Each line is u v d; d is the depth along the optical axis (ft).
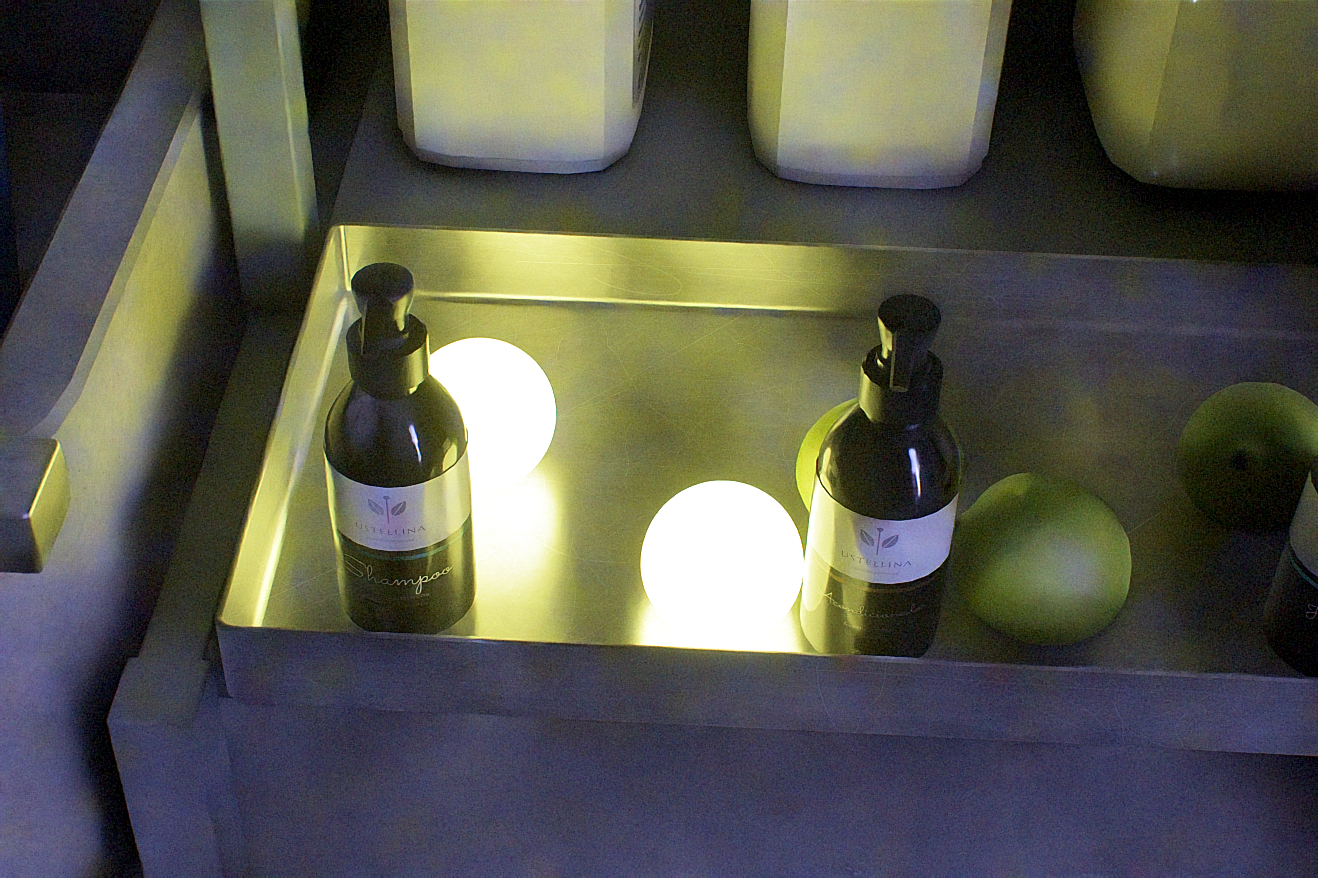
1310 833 3.026
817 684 2.485
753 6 3.350
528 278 3.177
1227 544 2.817
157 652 2.628
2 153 3.121
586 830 2.994
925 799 3.055
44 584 2.513
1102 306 3.166
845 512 2.435
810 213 3.320
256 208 3.061
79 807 2.776
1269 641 2.647
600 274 3.166
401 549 2.506
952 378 3.083
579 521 2.819
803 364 3.100
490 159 3.363
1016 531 2.535
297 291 3.164
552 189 3.354
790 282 3.161
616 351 3.112
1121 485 2.906
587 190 3.355
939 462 2.410
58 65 4.029
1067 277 3.132
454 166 3.379
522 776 3.068
